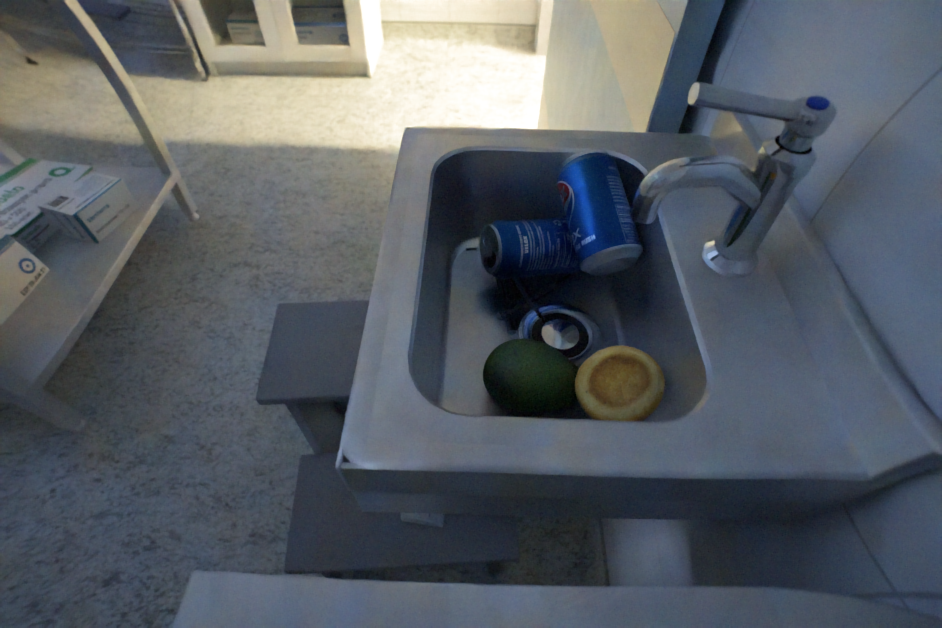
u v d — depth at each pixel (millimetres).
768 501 356
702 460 319
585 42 1040
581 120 1064
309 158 1951
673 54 561
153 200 1475
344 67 2345
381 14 2501
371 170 1911
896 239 319
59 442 1207
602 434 330
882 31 349
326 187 1841
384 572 1045
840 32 381
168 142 2013
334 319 830
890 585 327
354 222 1725
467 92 2290
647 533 754
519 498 359
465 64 2461
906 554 315
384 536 855
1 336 1159
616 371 433
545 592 283
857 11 370
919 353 302
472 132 550
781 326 390
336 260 1610
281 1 2075
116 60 1307
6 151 1535
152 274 1558
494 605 278
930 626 282
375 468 315
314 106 2193
